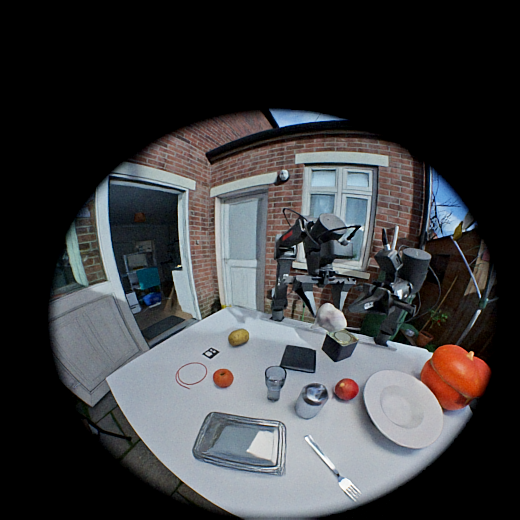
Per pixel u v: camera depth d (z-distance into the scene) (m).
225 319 0.778
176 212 3.101
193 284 1.818
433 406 0.218
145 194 1.549
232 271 2.101
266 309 1.991
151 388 0.322
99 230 0.528
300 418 0.300
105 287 0.718
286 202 1.227
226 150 0.979
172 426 0.236
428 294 1.693
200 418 0.275
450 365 0.224
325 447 0.223
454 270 1.080
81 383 0.486
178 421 0.253
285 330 0.702
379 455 0.178
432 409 0.212
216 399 0.337
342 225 0.217
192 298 1.921
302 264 1.474
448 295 1.213
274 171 1.066
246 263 1.926
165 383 0.352
